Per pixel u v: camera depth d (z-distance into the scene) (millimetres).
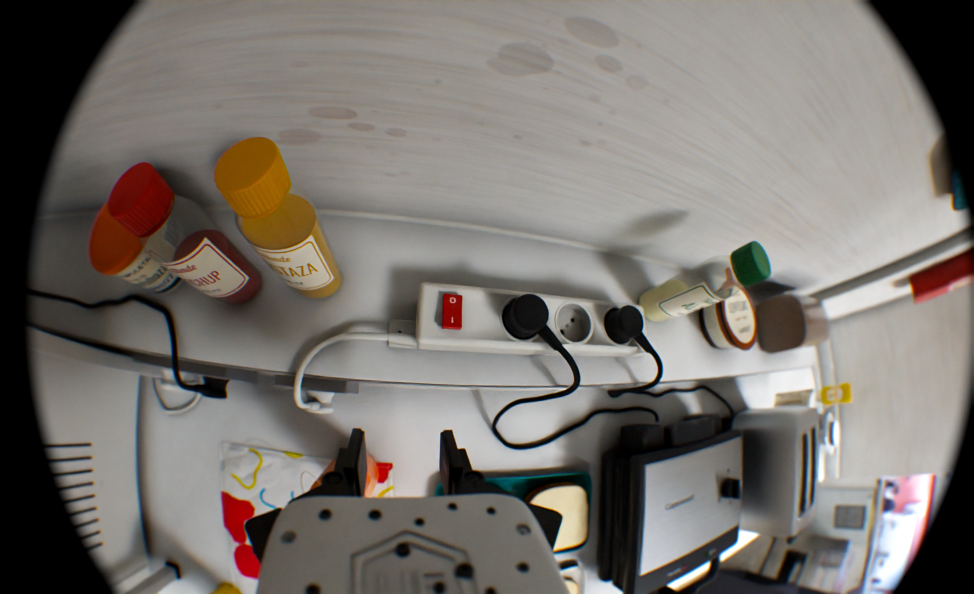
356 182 257
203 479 274
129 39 55
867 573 880
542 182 269
